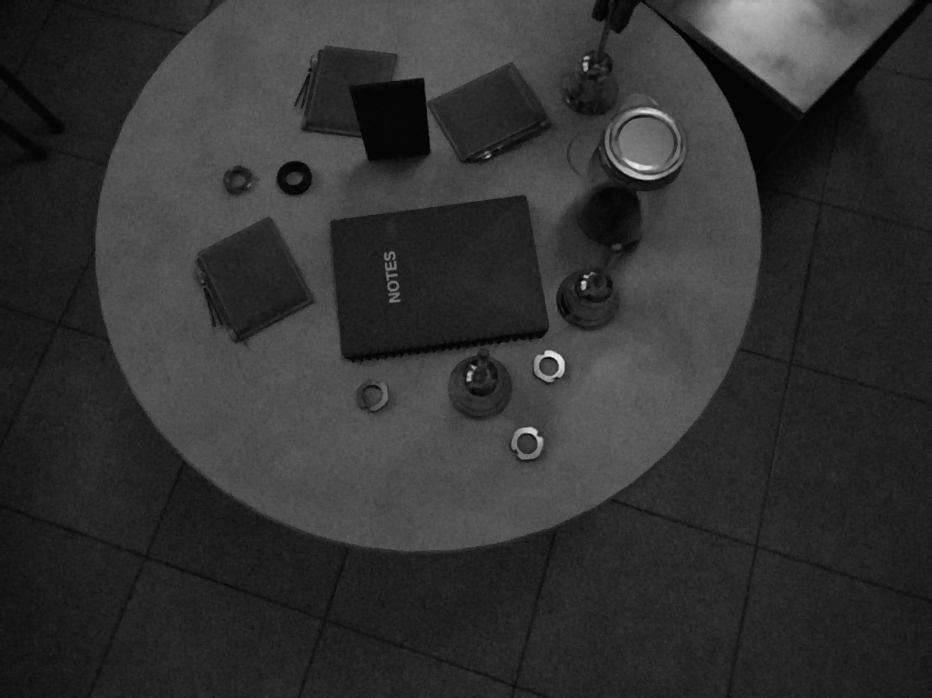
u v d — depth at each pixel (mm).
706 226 678
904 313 1187
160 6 1392
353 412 637
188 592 1094
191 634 1077
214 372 650
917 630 1055
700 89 718
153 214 695
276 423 636
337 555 1103
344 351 640
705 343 647
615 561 1091
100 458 1153
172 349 657
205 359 654
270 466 626
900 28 1124
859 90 1304
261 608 1085
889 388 1154
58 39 1376
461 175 699
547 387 639
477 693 1046
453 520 610
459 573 1092
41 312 1224
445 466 622
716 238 674
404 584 1090
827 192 1250
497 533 606
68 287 1236
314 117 712
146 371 652
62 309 1225
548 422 630
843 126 1285
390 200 693
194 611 1086
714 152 699
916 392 1151
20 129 1324
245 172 700
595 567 1090
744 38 745
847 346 1174
